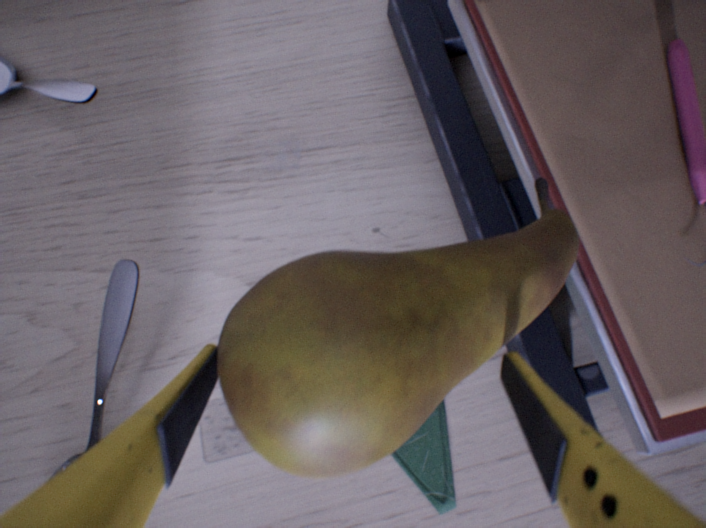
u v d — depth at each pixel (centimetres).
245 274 37.1
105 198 39.8
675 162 25.7
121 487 8.1
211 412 33.8
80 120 42.5
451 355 11.6
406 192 39.1
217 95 43.0
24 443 33.5
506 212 34.1
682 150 25.9
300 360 10.3
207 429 33.4
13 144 41.9
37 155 41.4
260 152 40.8
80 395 34.4
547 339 31.0
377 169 39.9
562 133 26.5
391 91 42.5
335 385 10.2
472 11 29.7
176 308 36.4
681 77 26.3
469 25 29.8
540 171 25.9
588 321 23.7
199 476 32.4
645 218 24.6
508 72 28.0
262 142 41.1
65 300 36.9
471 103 41.8
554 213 16.3
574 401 29.7
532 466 31.9
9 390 34.7
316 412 10.3
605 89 27.4
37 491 7.5
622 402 22.4
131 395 34.3
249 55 44.4
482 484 31.7
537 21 29.2
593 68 27.9
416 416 11.4
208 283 37.0
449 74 38.3
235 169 40.3
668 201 24.9
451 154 35.9
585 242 24.3
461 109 37.2
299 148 40.8
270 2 46.5
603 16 29.2
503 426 32.8
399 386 10.7
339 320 10.6
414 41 39.6
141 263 37.7
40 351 35.6
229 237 38.2
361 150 40.6
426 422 32.9
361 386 10.4
